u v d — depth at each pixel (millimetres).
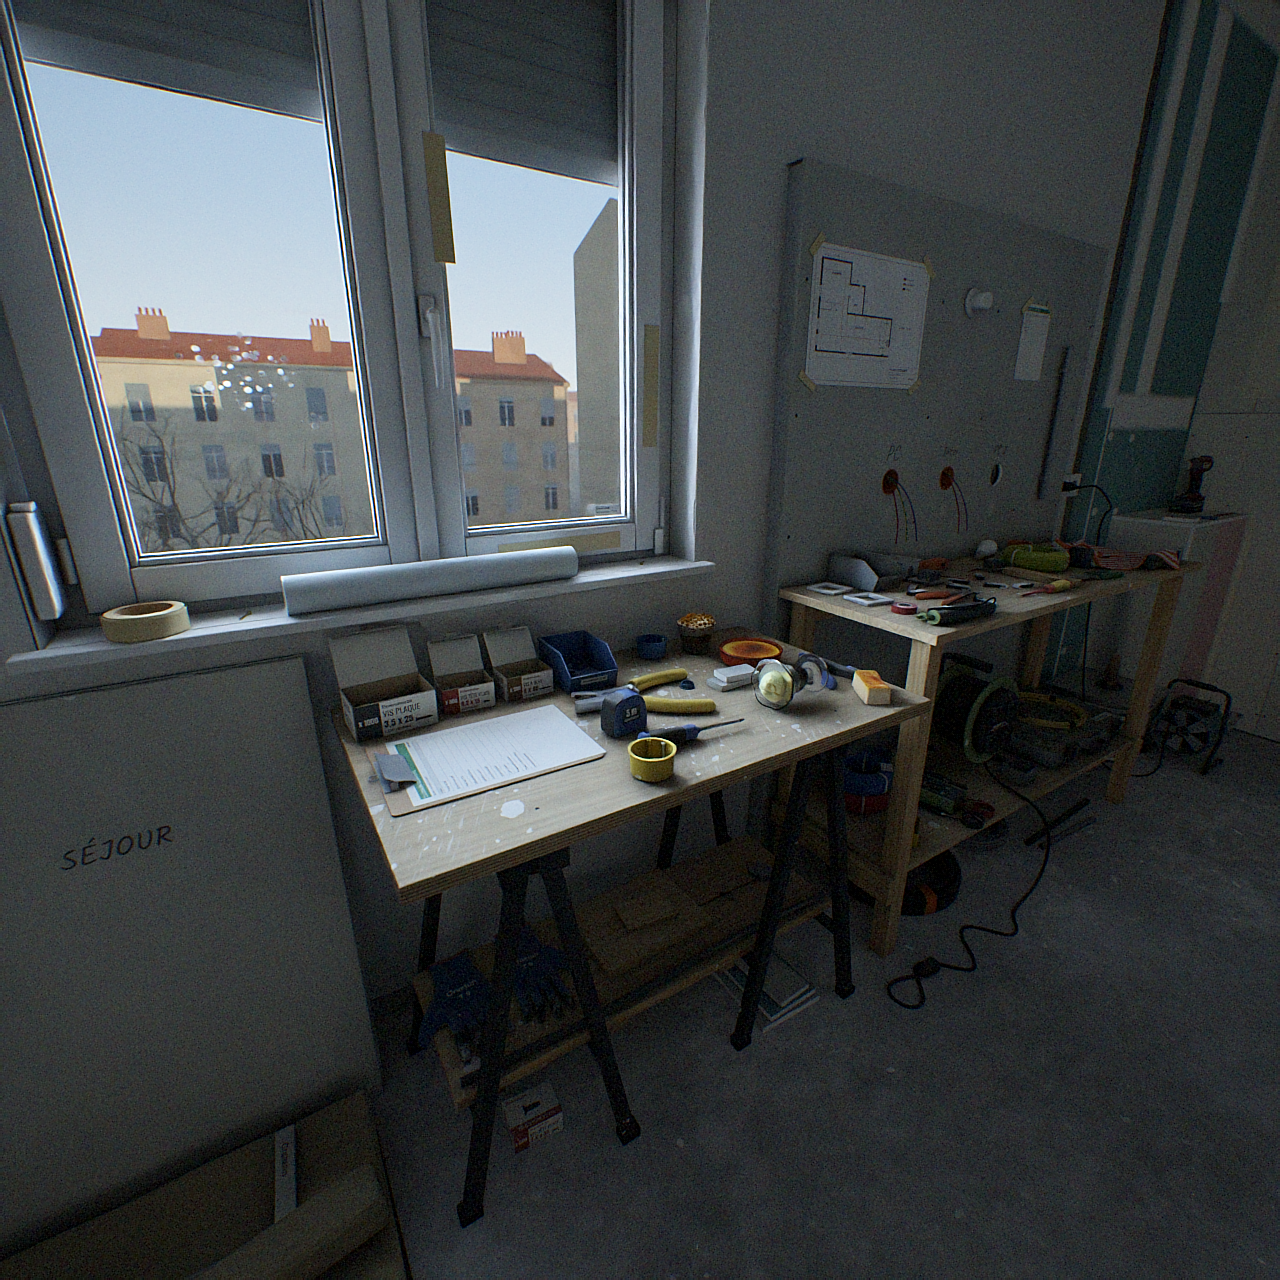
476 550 1336
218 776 1051
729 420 1494
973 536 2046
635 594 1482
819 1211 1067
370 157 1060
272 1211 989
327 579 1109
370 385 1151
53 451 948
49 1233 993
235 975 1095
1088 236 2064
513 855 792
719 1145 1166
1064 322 2005
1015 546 1913
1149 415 2485
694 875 1541
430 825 832
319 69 1015
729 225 1359
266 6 1012
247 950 1100
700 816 1802
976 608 1369
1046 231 1836
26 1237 978
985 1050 1345
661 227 1366
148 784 1002
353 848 1278
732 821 1882
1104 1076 1290
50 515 980
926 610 1442
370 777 938
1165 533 2396
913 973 1535
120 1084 1023
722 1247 1020
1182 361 2518
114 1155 1028
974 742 1819
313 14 994
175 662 1033
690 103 1297
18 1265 920
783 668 1156
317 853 1144
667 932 1344
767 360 1507
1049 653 2633
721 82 1266
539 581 1336
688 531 1547
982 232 1692
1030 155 1811
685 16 1268
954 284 1687
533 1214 1063
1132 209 2163
